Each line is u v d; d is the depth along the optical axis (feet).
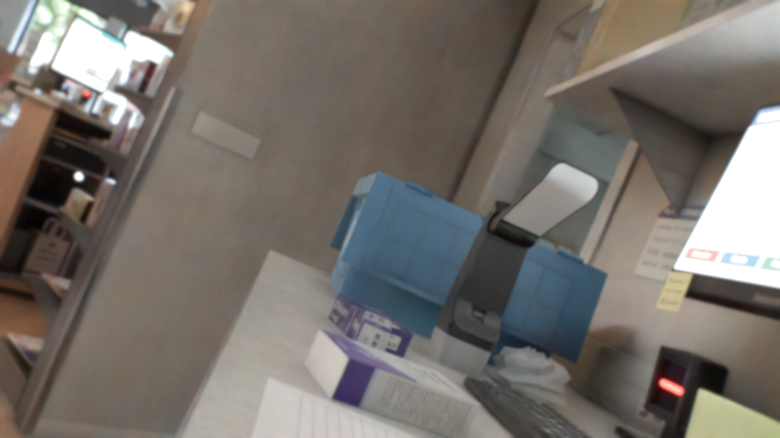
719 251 2.786
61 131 12.313
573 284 3.689
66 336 7.634
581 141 20.454
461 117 10.528
